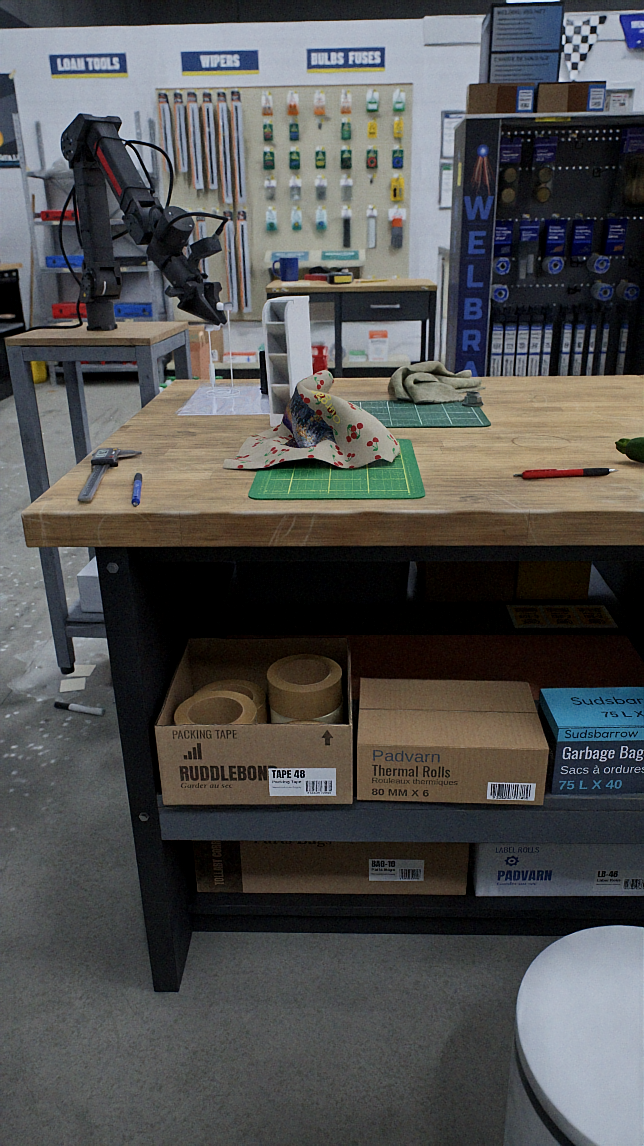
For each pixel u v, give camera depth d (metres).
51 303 6.501
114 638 1.038
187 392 1.662
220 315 1.606
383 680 1.235
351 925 1.375
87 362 6.428
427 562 1.671
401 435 1.294
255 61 5.812
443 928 1.371
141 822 1.152
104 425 5.021
